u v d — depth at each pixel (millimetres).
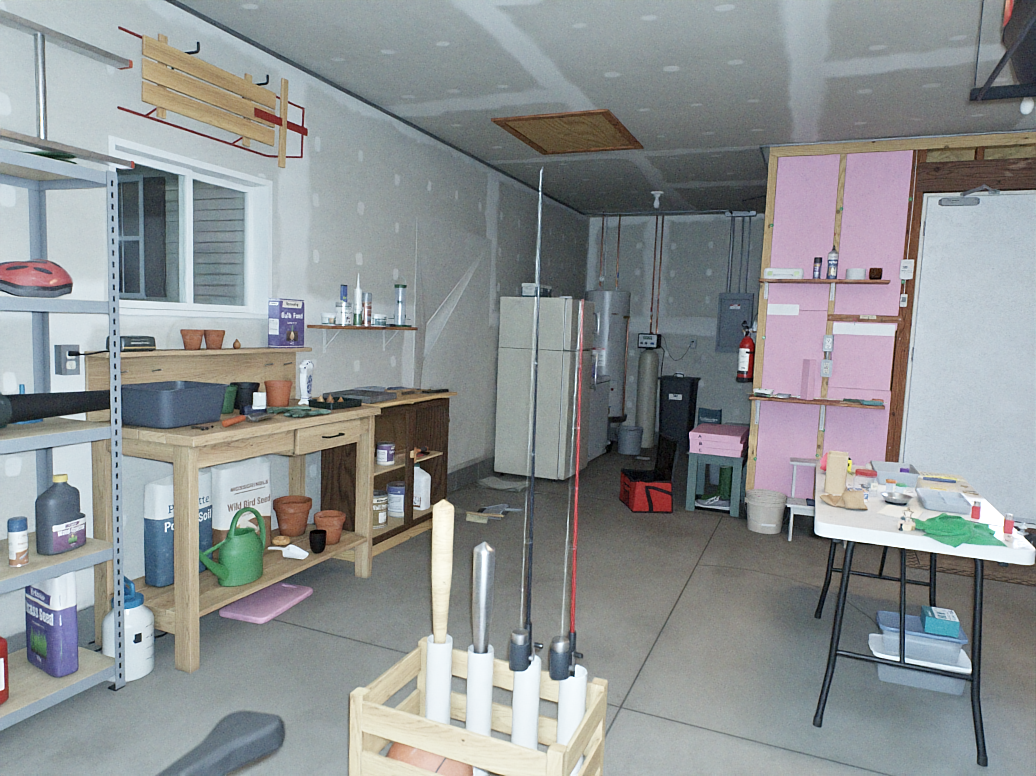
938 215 4500
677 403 7708
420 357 5012
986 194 4391
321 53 3473
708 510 5296
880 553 4425
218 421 2902
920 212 4538
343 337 4193
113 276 2362
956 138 4431
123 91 2787
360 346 4356
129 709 2378
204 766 1004
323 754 2175
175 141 3024
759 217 7630
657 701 2561
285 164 3476
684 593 3624
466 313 5613
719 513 5247
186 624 2615
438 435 4636
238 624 3060
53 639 2356
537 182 6417
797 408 4917
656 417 8235
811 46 3158
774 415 4980
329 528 3461
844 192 4702
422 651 2041
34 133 2489
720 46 3198
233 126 3156
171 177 8639
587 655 2899
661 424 7804
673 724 2416
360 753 1748
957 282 4486
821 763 2228
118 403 2414
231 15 3070
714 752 2265
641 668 2805
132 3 2795
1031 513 4423
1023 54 1827
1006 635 3259
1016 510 4453
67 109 2589
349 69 3682
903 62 3300
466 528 4615
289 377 3756
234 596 2811
